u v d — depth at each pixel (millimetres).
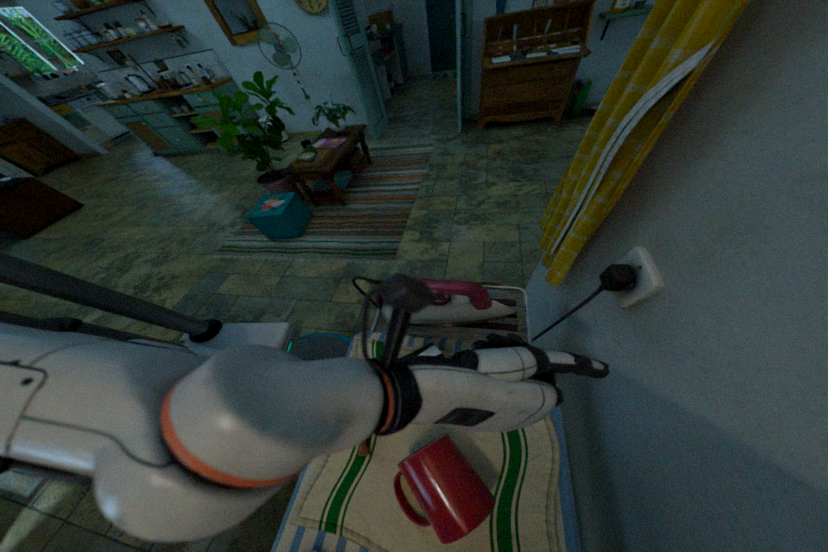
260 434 101
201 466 96
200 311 1762
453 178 2424
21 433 109
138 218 2853
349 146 2256
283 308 1670
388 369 178
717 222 228
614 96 333
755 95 204
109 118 5160
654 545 271
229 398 106
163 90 3313
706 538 216
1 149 4103
